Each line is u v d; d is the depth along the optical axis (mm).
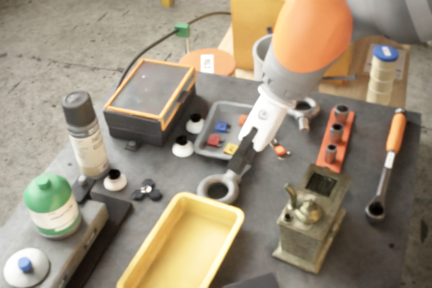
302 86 876
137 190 1095
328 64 850
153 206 1068
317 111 1164
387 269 871
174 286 923
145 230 1028
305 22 806
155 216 1049
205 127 1180
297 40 827
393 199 977
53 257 946
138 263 939
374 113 1159
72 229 967
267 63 899
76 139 1071
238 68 1962
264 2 1714
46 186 915
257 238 971
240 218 967
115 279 958
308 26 805
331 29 792
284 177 1067
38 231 976
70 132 1067
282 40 850
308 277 892
